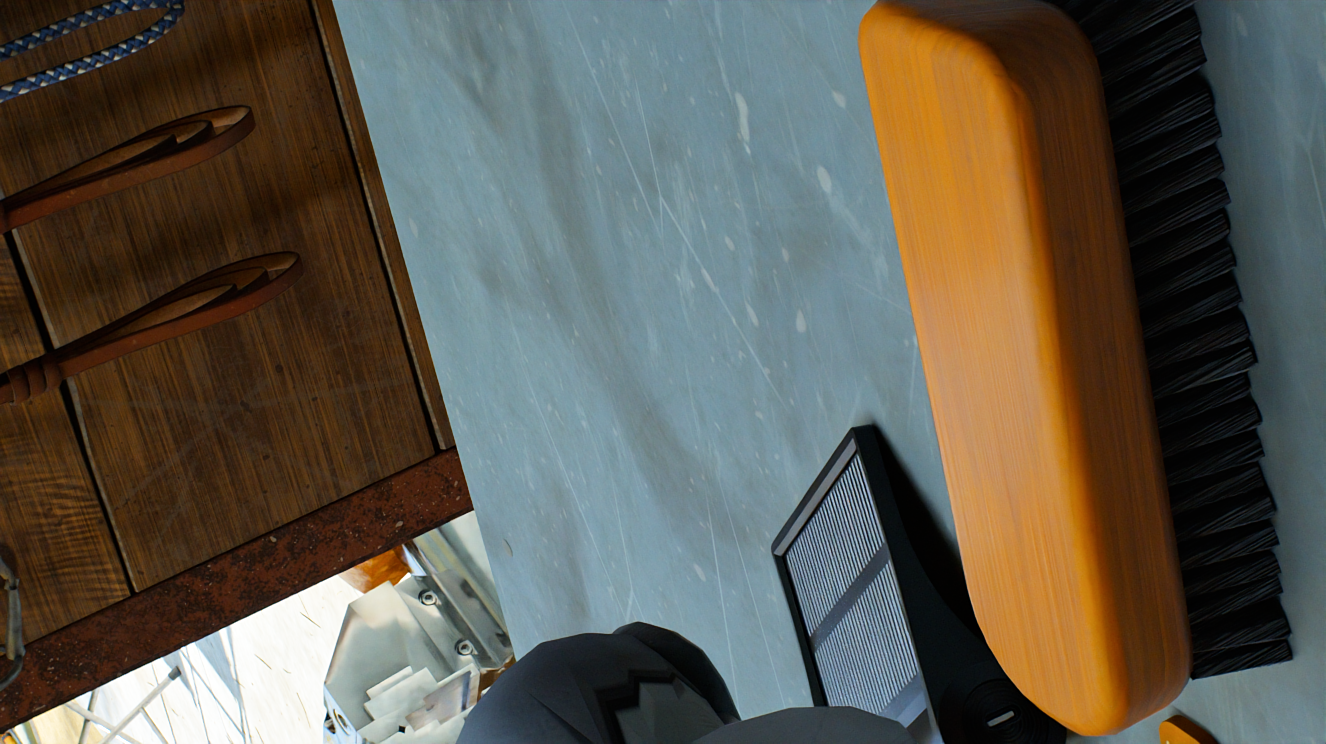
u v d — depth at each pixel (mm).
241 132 2137
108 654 2345
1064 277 492
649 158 734
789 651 790
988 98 479
